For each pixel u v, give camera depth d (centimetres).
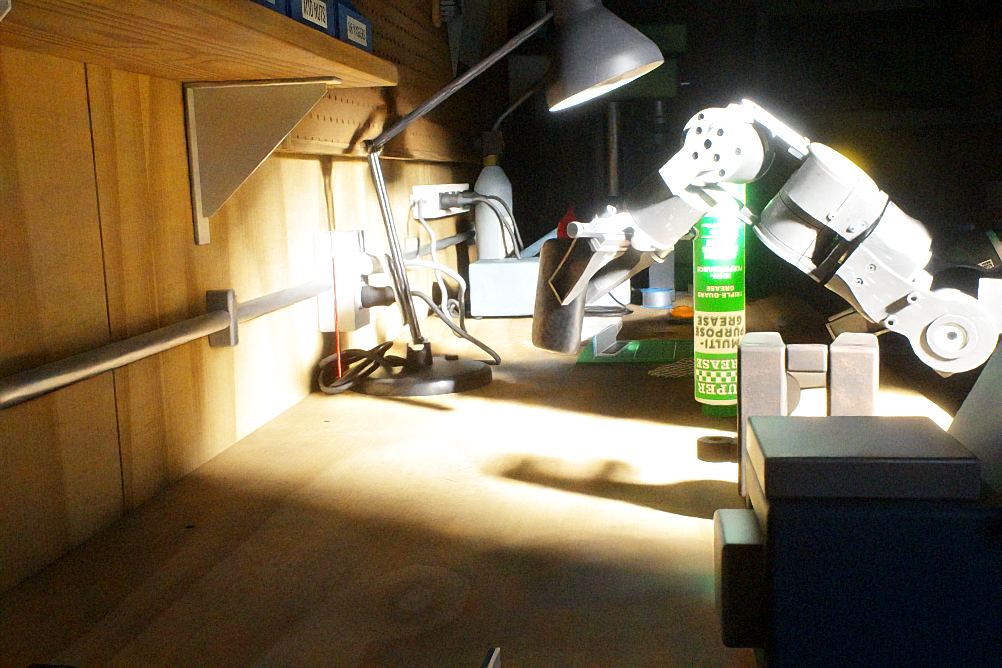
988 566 38.7
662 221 88.5
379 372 124.3
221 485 86.6
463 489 82.9
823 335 152.6
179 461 89.9
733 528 43.8
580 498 79.5
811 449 41.0
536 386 122.8
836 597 39.6
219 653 55.4
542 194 408.4
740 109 83.6
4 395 62.1
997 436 42.6
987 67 382.7
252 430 106.4
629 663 52.5
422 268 187.9
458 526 74.1
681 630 56.1
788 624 40.0
